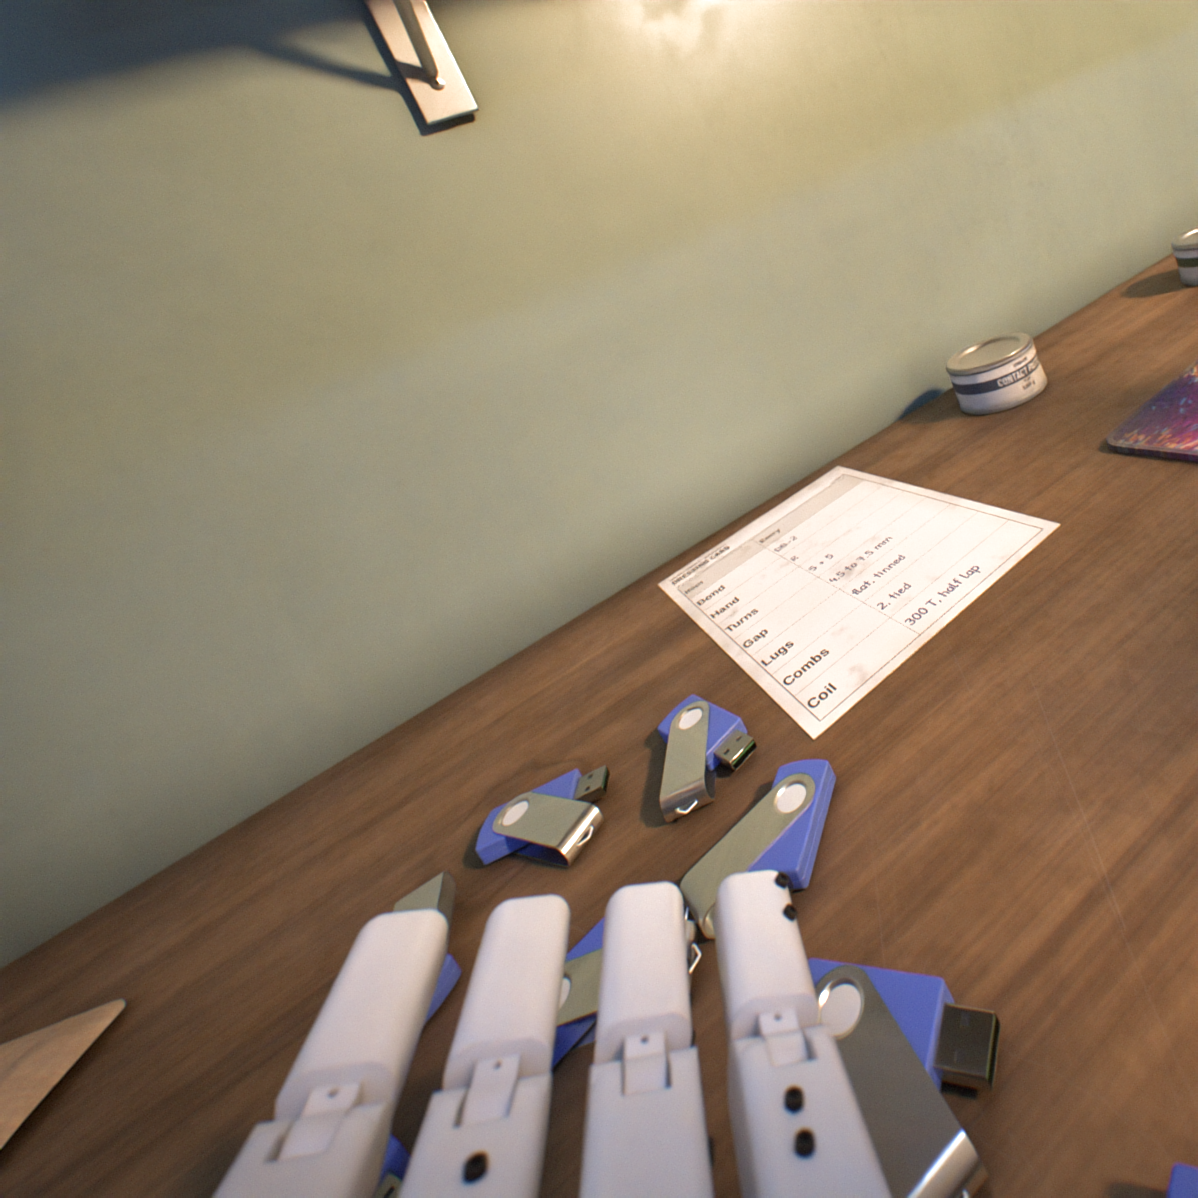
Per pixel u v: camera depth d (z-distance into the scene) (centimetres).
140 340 36.2
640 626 40.3
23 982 31.7
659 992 10.8
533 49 44.4
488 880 26.2
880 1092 14.6
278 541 38.8
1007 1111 14.4
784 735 27.3
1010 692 24.8
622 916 12.3
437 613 42.2
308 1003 24.2
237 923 29.7
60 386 34.9
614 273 46.7
